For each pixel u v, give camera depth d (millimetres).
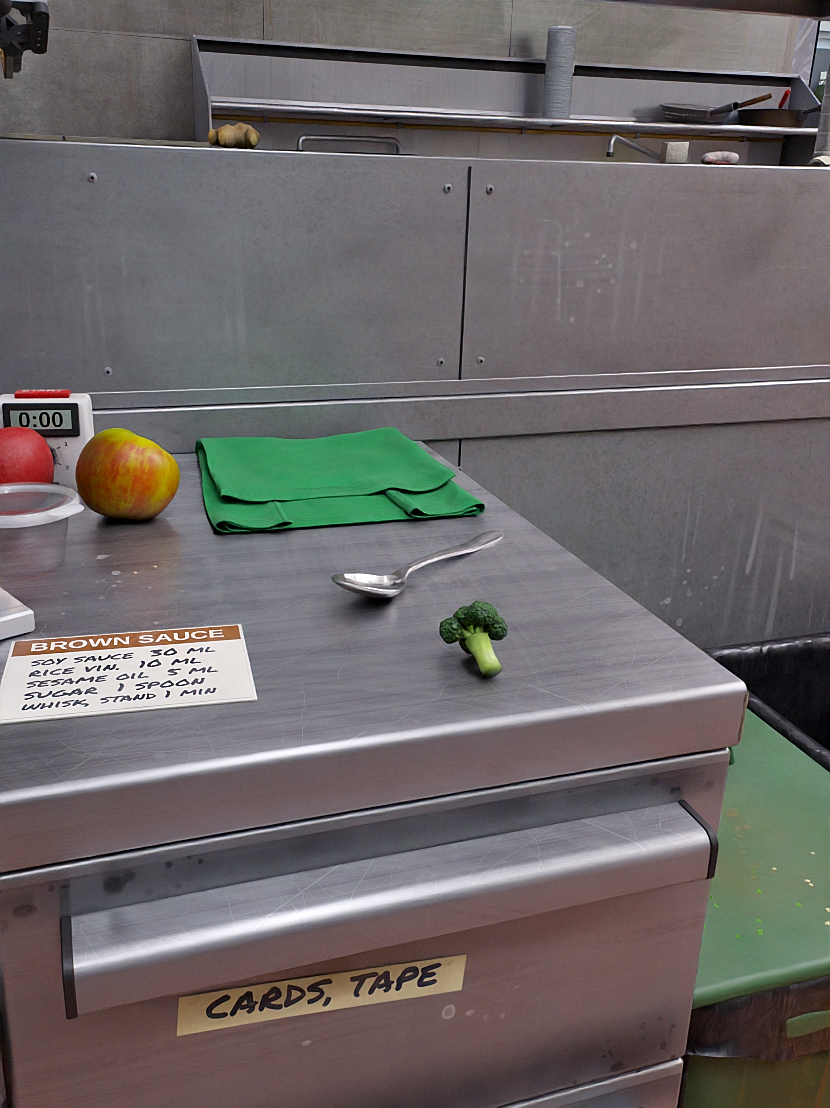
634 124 3541
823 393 1214
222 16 3311
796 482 1255
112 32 3229
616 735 552
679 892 613
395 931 505
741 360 1173
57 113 3254
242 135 1074
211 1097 549
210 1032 534
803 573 1308
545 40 3664
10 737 496
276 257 967
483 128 3618
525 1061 619
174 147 909
